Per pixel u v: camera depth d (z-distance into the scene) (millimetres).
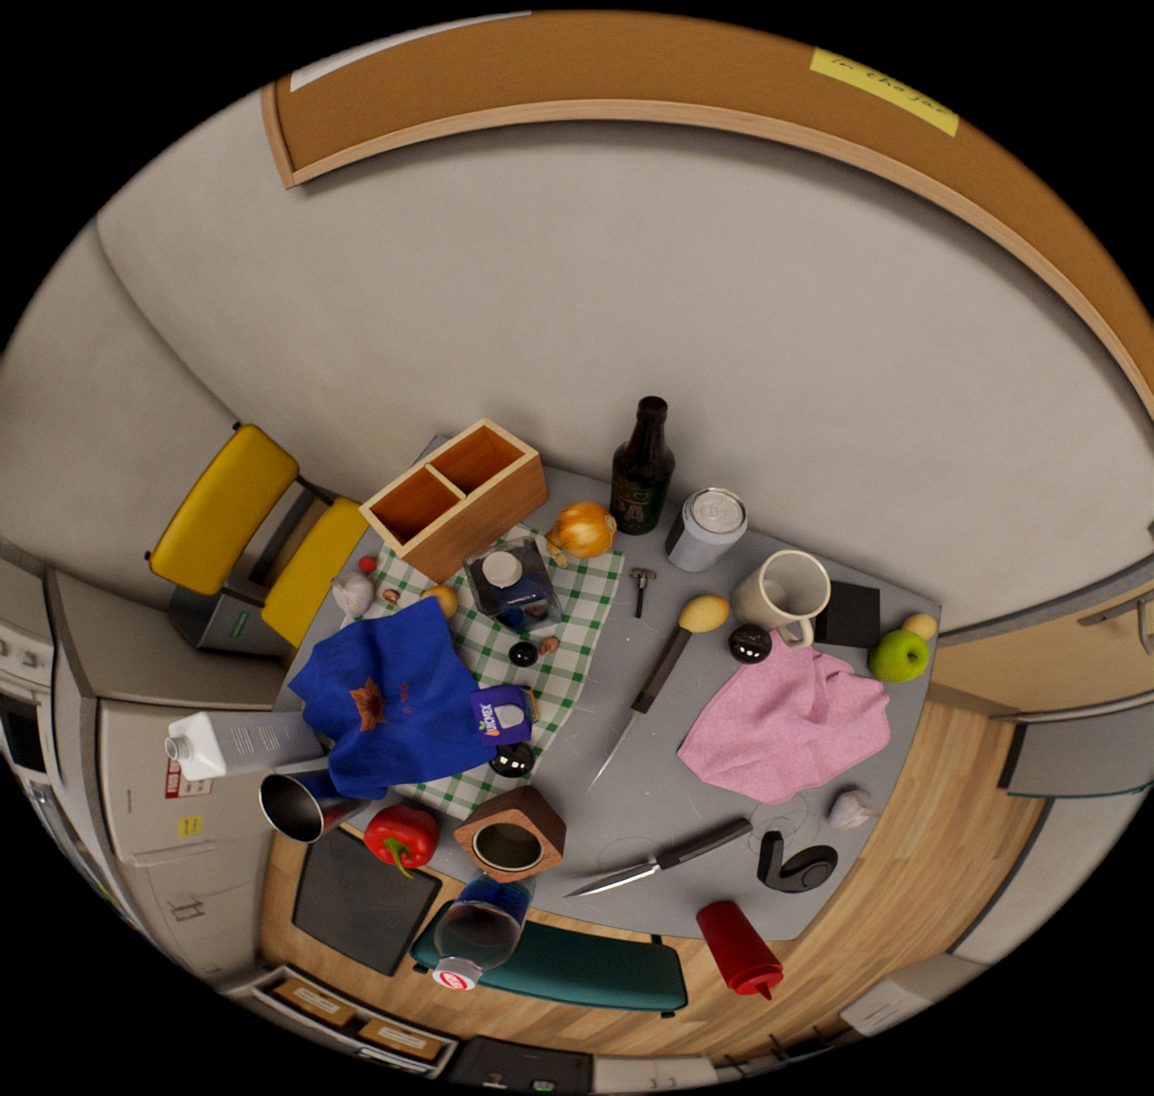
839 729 367
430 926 287
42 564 276
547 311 275
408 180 152
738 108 59
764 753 359
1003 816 688
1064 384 99
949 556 342
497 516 435
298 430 770
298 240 213
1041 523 211
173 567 455
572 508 422
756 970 135
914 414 219
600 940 326
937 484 267
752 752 362
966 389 170
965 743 906
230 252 215
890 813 843
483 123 92
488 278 252
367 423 607
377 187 157
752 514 460
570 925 751
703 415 335
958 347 147
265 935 505
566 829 338
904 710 377
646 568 463
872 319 170
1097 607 210
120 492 537
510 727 249
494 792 361
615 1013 487
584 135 108
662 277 211
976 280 94
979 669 584
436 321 320
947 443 222
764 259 167
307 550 765
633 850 331
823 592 357
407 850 283
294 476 667
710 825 340
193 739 205
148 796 292
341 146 97
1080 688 380
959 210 53
